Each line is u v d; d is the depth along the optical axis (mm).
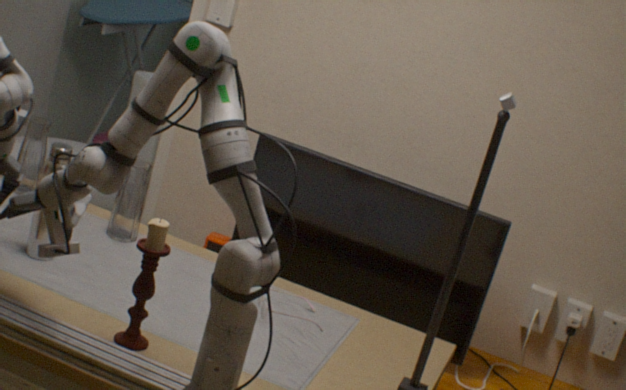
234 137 2168
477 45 3226
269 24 3407
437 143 3324
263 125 3481
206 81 2237
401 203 3117
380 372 2640
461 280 3109
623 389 3301
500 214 3309
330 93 3393
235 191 2174
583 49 3135
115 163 2248
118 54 5860
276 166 3208
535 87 3200
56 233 2366
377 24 3305
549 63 3173
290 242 3244
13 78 2235
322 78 3391
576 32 3131
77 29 5339
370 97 3358
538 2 3147
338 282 3224
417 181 3367
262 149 3211
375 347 2762
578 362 3327
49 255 2344
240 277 2130
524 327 3357
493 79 3233
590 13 3108
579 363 3327
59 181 2297
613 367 3297
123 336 2433
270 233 2188
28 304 2482
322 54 3376
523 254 3312
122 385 2270
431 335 2549
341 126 3404
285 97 3440
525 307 3301
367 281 3196
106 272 2747
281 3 3382
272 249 2167
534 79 3196
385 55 3317
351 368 2620
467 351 3157
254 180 2134
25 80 2246
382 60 3323
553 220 3263
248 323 2178
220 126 2166
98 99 5822
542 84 3192
